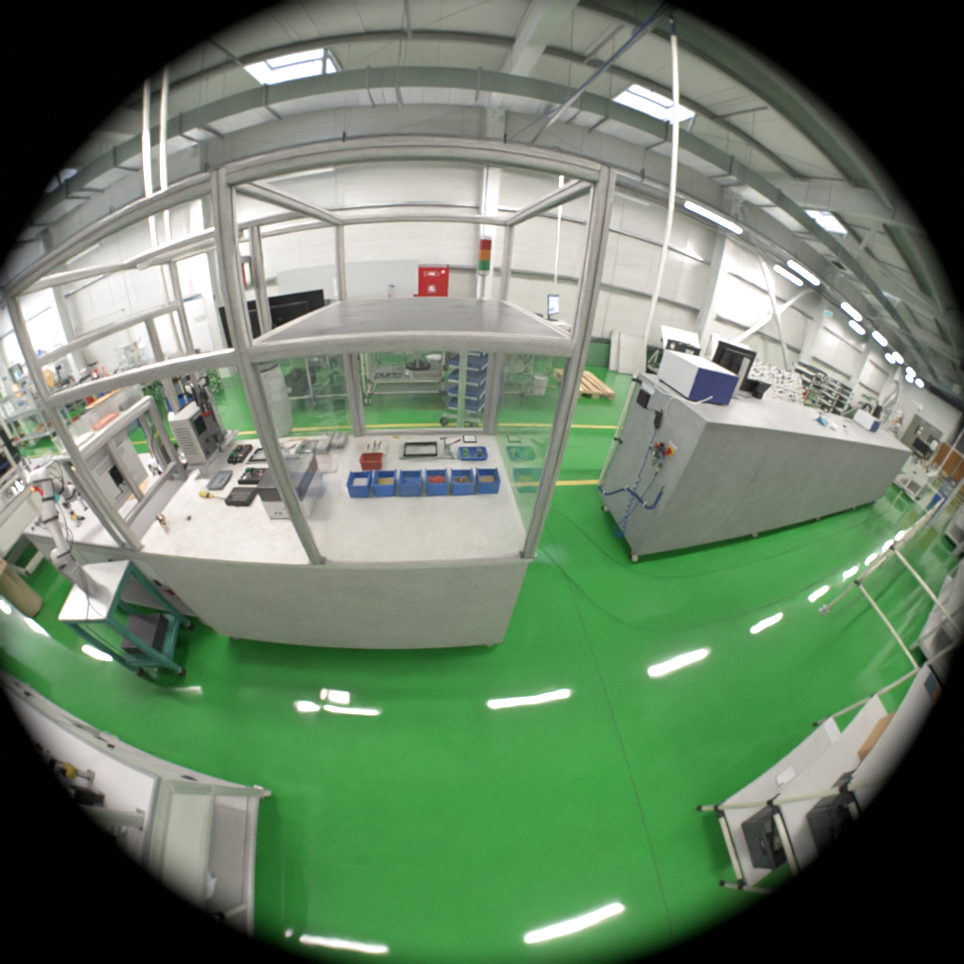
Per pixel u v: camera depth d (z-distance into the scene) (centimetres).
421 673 163.8
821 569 218.3
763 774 82.2
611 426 443.4
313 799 95.2
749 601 199.5
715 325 666.4
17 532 104.7
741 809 69.9
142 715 96.9
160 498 140.3
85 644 112.0
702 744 117.9
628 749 124.3
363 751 122.0
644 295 617.9
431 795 107.0
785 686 133.5
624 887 60.3
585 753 125.4
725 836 62.1
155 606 144.7
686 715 135.2
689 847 69.8
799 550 243.8
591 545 254.5
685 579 223.5
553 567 234.9
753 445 170.3
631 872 66.4
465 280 579.6
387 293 430.1
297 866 63.6
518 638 186.4
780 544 252.8
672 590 215.3
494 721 142.5
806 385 499.6
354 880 64.5
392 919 50.4
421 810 100.0
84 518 113.0
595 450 382.3
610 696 152.3
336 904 51.9
